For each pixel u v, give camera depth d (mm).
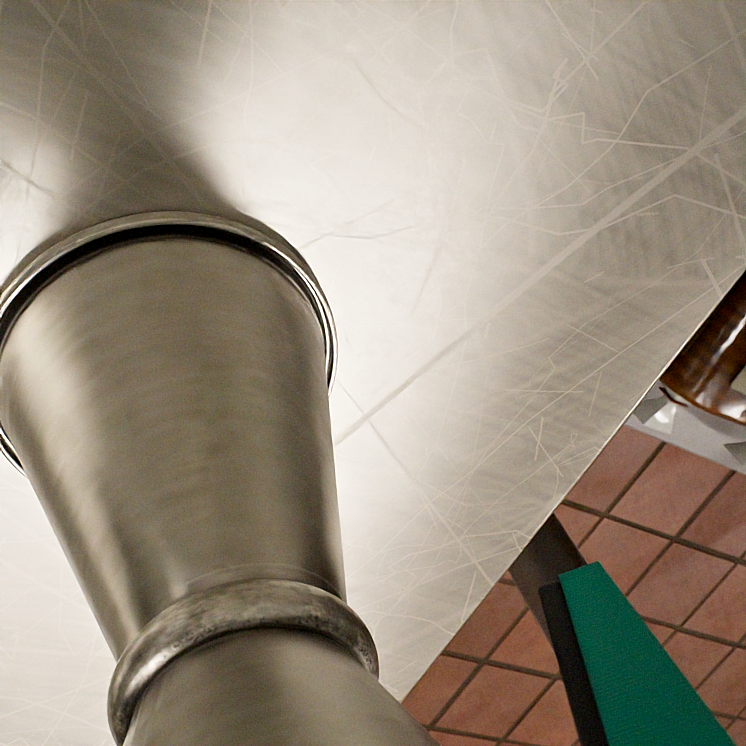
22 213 131
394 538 181
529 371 170
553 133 147
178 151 133
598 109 147
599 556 1601
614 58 144
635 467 1517
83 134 128
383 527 179
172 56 126
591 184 154
